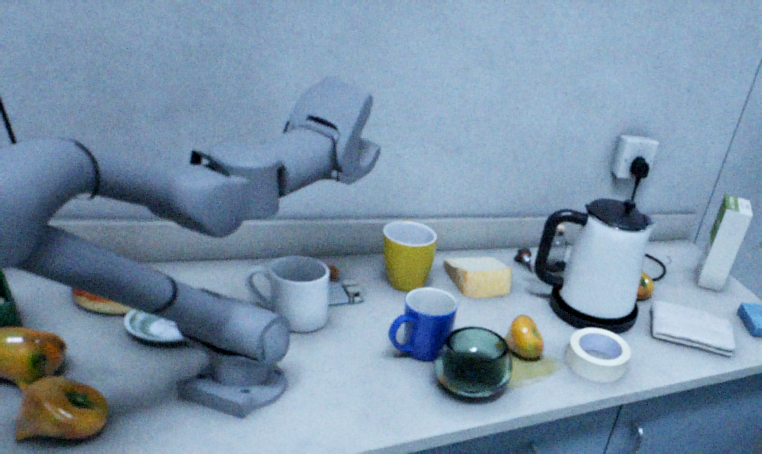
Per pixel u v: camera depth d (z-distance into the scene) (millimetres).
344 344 1038
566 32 1211
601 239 1169
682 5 1306
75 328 920
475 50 1143
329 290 1119
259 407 892
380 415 940
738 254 1923
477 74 1170
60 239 581
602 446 1263
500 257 1388
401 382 1005
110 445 792
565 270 1257
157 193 644
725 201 1456
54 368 830
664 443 1391
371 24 1035
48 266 579
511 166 1324
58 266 583
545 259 1214
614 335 1200
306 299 995
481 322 1185
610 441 1267
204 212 690
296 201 1142
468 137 1235
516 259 1385
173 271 1067
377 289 1177
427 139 1195
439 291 1059
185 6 910
